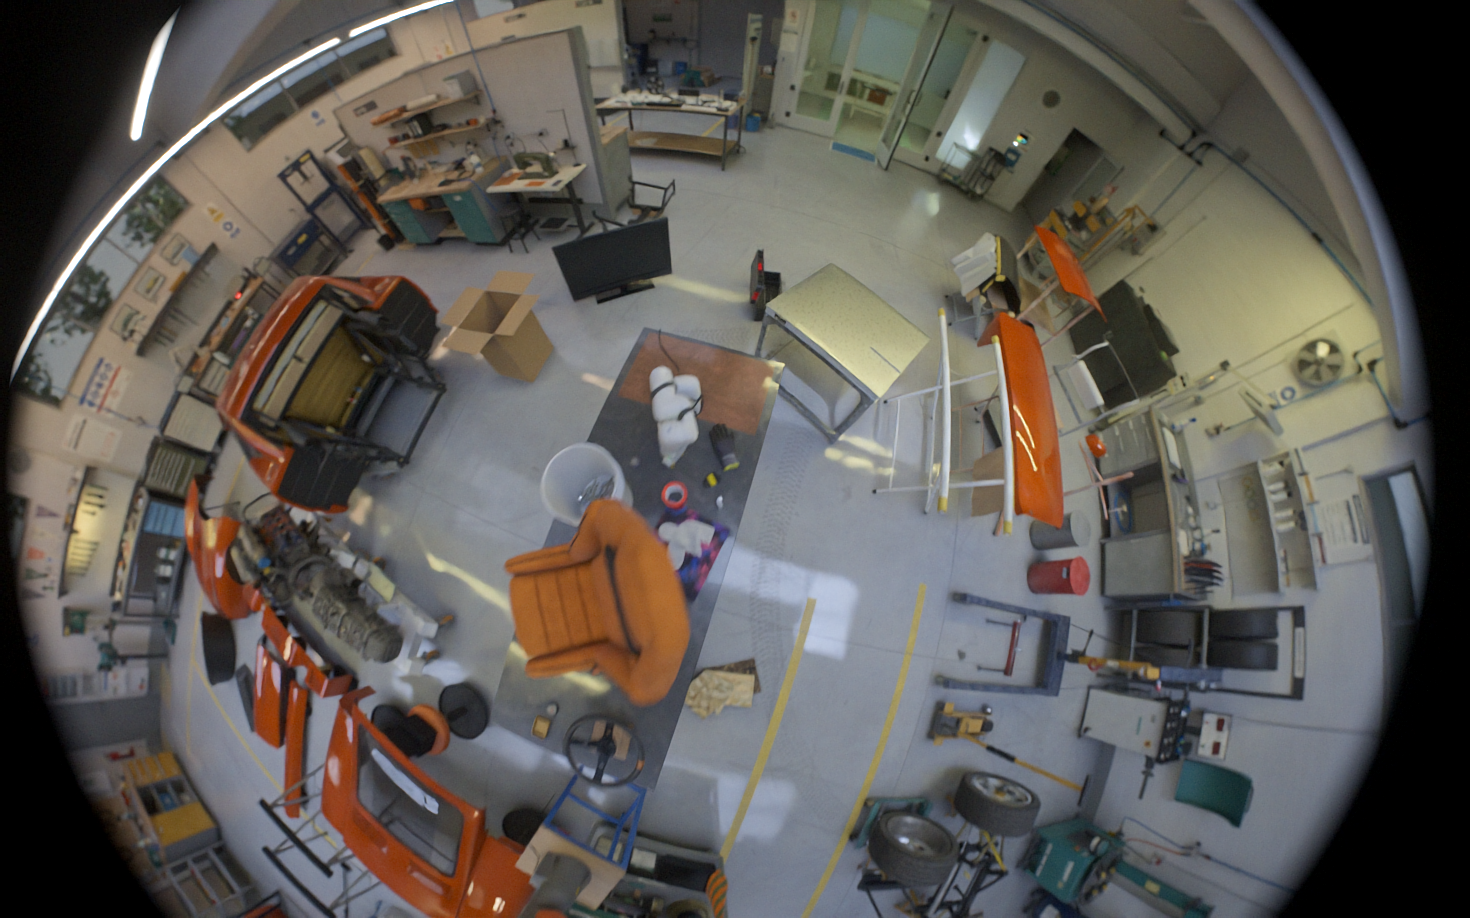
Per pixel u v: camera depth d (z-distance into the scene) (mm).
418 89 1499
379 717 1533
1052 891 910
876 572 2212
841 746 1828
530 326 2225
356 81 1735
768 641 2045
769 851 1549
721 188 3527
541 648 1115
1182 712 1019
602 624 1217
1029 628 2100
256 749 1111
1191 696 1077
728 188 3535
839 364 1795
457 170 2329
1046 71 1833
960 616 2129
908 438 2548
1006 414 1661
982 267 2302
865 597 2156
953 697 1935
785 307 1878
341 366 1711
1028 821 1021
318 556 1475
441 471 2245
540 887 722
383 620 1466
